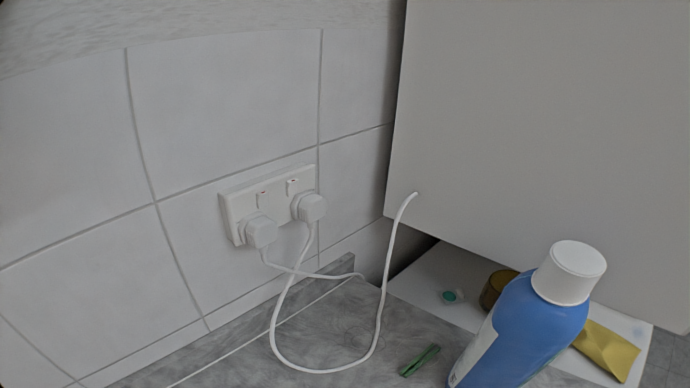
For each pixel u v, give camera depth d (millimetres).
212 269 378
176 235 322
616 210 326
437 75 397
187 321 378
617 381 413
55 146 196
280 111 354
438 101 414
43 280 217
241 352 450
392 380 422
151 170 273
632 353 453
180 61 246
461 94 391
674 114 241
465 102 392
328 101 400
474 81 372
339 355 461
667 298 307
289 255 477
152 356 350
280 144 376
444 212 484
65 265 234
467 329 563
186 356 379
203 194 328
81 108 201
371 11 379
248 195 347
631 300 345
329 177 466
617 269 348
